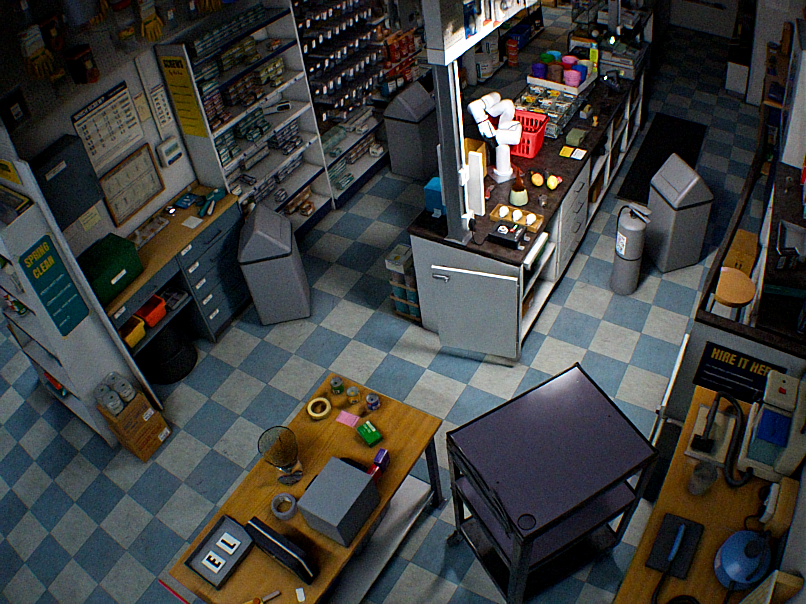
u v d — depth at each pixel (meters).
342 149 5.284
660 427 3.473
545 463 2.281
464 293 3.635
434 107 5.293
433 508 3.327
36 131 3.046
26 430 4.022
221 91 4.145
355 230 5.187
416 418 2.841
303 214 5.189
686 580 2.004
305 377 4.119
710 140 5.662
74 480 3.671
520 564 2.215
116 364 3.676
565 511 2.122
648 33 6.324
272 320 4.476
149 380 4.258
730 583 1.871
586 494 2.157
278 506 2.584
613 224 4.858
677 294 4.221
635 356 3.884
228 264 4.326
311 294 4.692
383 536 3.051
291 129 4.832
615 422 2.362
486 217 3.704
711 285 2.796
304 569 2.211
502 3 2.706
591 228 4.851
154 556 3.242
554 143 4.233
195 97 3.706
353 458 2.725
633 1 6.243
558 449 2.316
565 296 4.352
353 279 4.753
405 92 5.123
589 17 5.397
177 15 3.619
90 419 3.854
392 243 5.003
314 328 4.433
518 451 2.337
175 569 2.387
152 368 4.119
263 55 4.128
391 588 3.009
